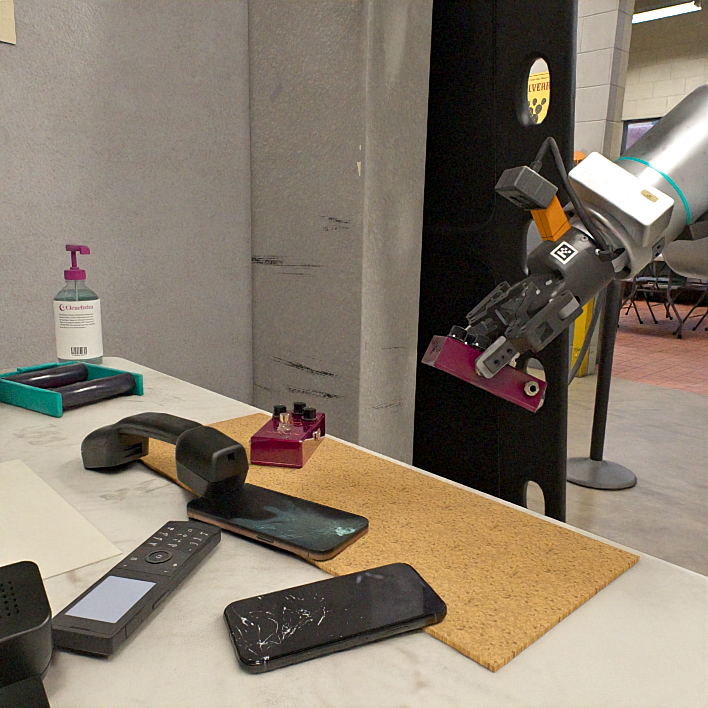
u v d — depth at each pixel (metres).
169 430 0.645
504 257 1.518
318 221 1.472
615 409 3.695
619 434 3.261
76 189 1.351
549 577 0.516
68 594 0.487
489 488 1.751
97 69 1.343
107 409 0.939
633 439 3.191
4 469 0.714
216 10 1.499
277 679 0.403
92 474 0.707
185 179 1.512
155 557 0.504
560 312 0.600
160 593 0.463
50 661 0.375
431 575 0.514
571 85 1.318
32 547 0.551
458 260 1.627
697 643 0.450
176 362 1.573
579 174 0.631
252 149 1.612
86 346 1.168
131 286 1.465
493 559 0.540
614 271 0.645
